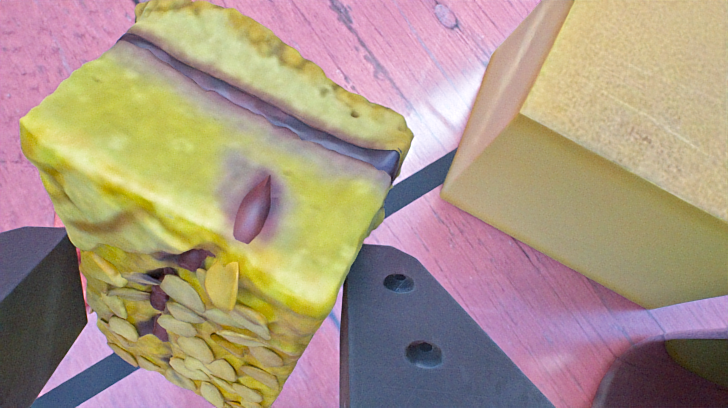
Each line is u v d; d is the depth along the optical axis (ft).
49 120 0.244
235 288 0.244
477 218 0.956
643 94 0.631
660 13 0.662
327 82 0.300
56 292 0.369
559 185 0.715
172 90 0.274
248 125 0.276
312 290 0.243
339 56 1.007
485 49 1.043
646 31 0.653
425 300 0.339
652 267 0.792
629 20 0.655
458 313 0.329
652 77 0.638
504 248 0.948
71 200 0.268
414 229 0.940
